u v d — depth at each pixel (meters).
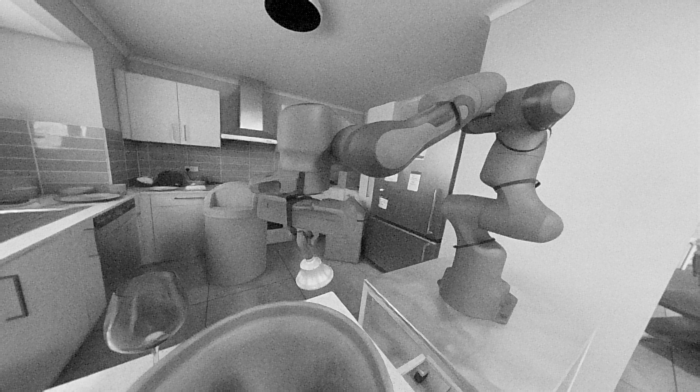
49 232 0.765
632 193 0.699
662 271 0.654
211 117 1.937
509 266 1.002
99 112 1.367
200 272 1.685
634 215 0.696
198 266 1.772
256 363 0.301
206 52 1.651
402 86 2.087
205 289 1.479
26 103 1.206
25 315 0.624
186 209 1.775
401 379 0.321
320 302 0.483
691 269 2.394
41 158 1.277
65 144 1.316
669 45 0.637
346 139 0.268
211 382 0.264
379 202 1.846
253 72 1.984
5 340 0.603
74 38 1.180
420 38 1.291
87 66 1.296
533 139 0.436
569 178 0.824
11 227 0.799
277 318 0.335
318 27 1.190
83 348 0.991
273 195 0.363
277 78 2.094
